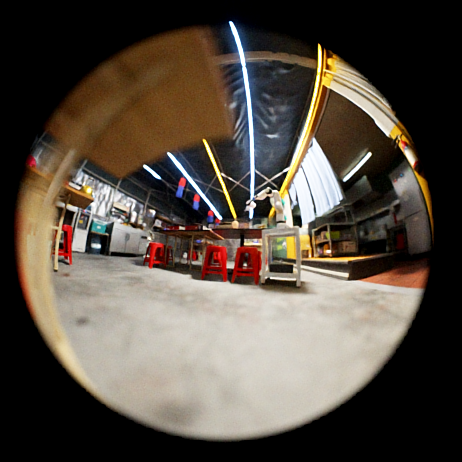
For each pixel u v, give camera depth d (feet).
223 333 1.150
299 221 17.724
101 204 6.052
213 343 0.941
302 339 0.816
